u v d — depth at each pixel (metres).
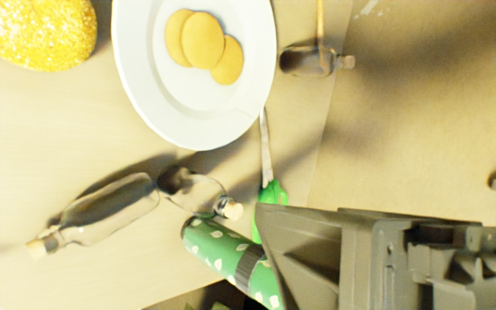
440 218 0.161
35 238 0.233
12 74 0.201
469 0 0.460
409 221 0.099
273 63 0.373
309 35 0.454
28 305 0.240
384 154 0.525
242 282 0.267
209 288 0.795
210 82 0.322
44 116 0.219
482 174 0.436
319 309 0.117
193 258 0.371
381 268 0.088
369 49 0.553
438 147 0.473
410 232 0.104
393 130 0.518
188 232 0.324
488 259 0.099
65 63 0.200
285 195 0.489
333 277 0.102
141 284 0.320
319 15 0.452
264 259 0.268
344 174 0.571
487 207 0.431
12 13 0.169
